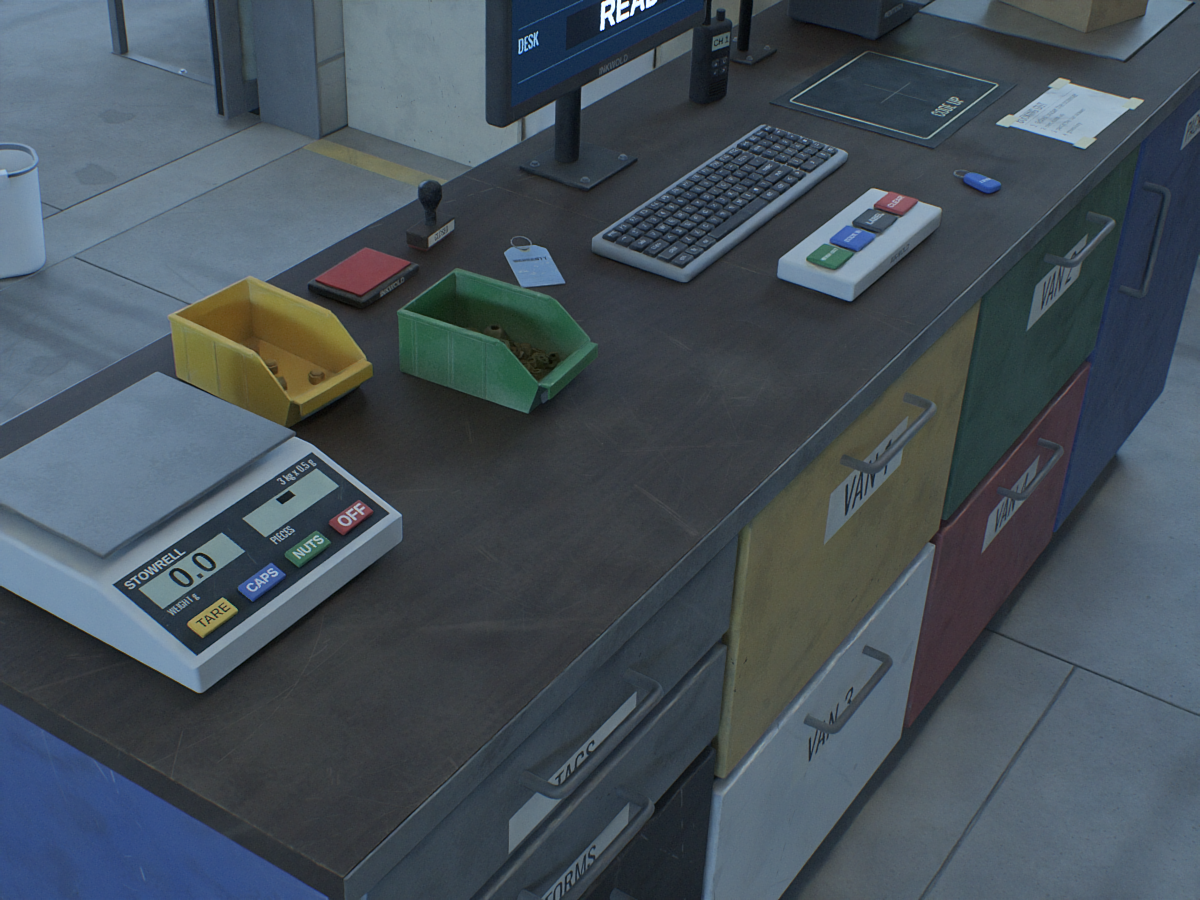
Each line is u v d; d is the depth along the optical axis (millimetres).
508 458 1680
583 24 2065
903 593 2244
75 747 1366
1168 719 2738
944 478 2224
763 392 1803
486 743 1348
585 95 4405
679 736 1716
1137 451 3392
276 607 1413
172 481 1465
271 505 1487
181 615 1377
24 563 1421
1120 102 2523
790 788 2106
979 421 2275
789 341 1895
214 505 1469
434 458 1675
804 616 1925
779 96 2486
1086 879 2447
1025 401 2448
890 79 2559
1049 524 2870
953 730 2696
